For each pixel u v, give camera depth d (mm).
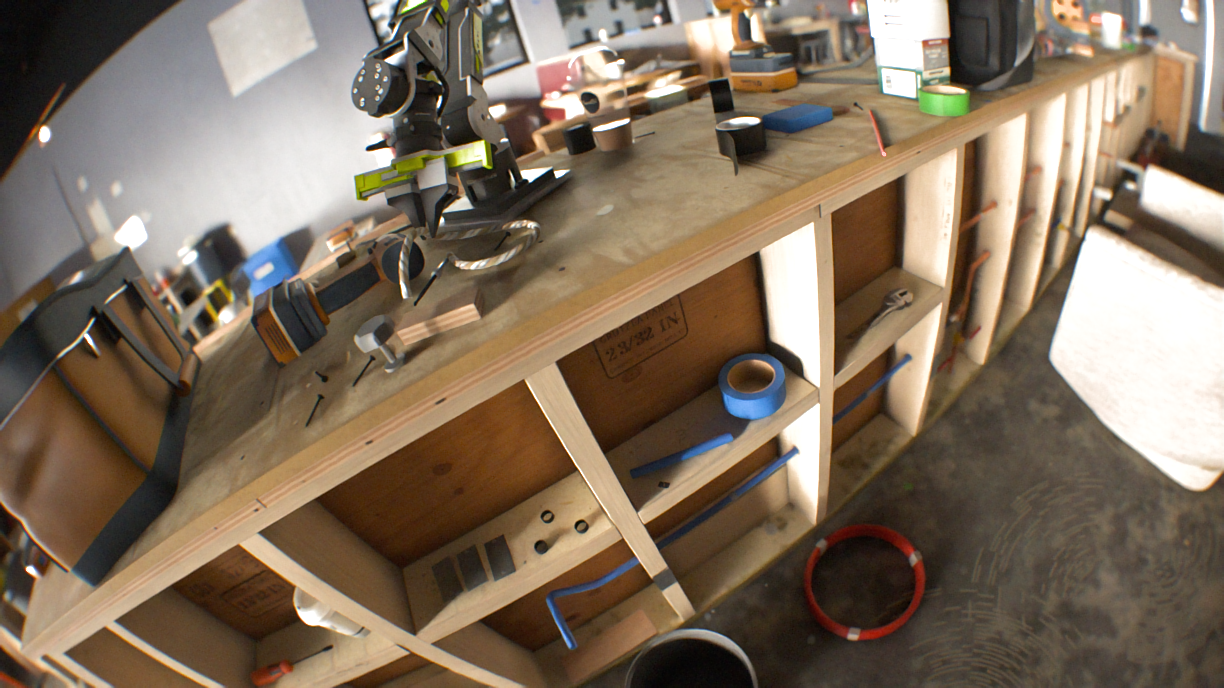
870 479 1145
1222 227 751
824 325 694
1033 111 1065
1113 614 628
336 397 383
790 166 553
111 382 267
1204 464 617
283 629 550
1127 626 584
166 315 507
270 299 454
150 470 284
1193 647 424
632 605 1023
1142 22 2663
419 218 507
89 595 191
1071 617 682
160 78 2086
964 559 915
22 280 1515
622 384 722
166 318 505
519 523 685
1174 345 616
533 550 641
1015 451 1087
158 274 2718
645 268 442
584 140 824
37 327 157
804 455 947
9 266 1319
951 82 816
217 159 2811
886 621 867
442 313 417
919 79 687
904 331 859
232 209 3092
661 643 780
